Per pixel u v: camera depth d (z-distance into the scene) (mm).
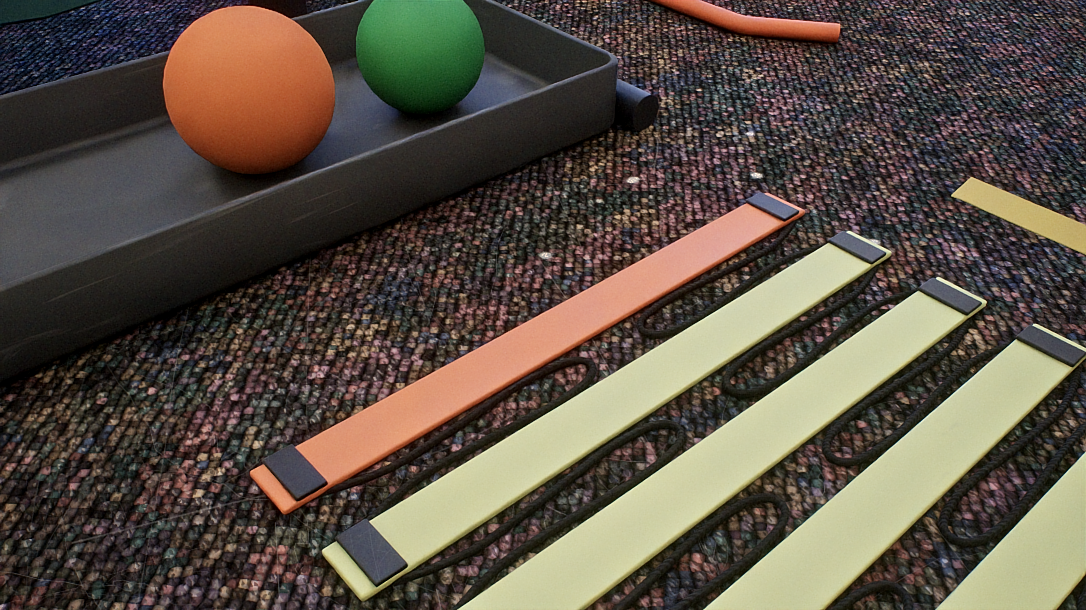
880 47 960
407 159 665
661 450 517
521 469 498
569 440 515
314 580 448
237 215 594
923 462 506
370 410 532
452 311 611
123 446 514
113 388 550
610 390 547
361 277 638
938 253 670
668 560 454
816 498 492
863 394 547
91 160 737
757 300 616
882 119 833
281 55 654
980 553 465
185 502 484
